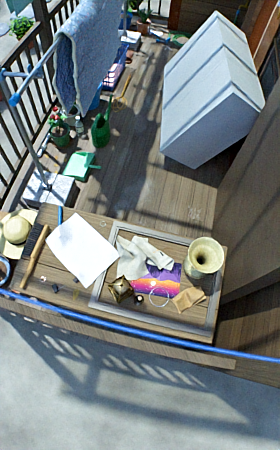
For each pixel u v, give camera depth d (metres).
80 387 1.999
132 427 1.885
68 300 1.138
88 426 1.881
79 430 1.867
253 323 1.215
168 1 4.266
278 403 1.934
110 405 1.951
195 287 1.146
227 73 1.540
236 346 1.327
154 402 1.963
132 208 2.081
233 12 2.651
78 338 2.146
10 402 1.926
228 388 1.998
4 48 3.626
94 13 1.218
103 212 2.066
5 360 2.054
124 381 2.025
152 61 2.777
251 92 1.590
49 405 1.934
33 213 1.787
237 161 1.690
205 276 1.184
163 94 2.329
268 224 1.008
